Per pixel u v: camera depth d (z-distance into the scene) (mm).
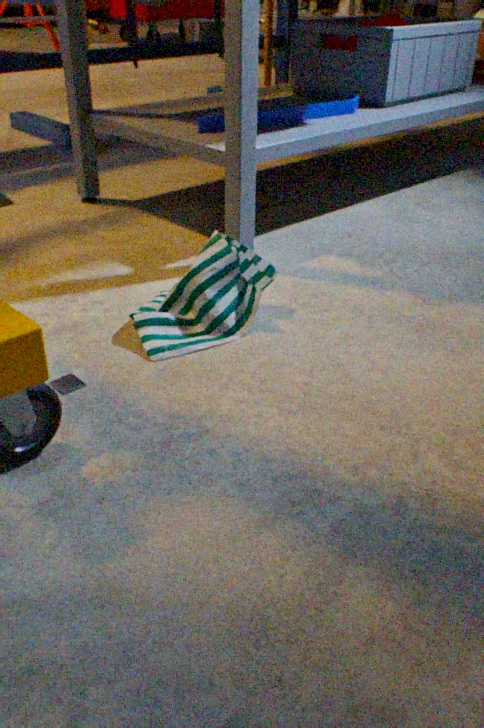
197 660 550
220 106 1582
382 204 1607
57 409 763
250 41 1078
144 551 651
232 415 849
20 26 5823
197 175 1807
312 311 1107
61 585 615
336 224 1479
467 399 887
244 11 1048
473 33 1734
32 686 529
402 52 1548
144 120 1431
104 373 932
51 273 1228
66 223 1463
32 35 5135
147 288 1177
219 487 732
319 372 941
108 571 630
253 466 764
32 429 738
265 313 1098
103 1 5916
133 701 519
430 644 566
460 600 606
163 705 517
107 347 995
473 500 719
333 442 804
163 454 780
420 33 1568
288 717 510
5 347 612
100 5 5911
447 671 545
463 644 566
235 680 535
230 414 851
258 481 742
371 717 510
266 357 976
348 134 1396
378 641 568
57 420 769
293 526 683
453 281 1219
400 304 1134
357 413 856
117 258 1294
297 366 955
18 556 644
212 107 1570
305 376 932
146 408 860
